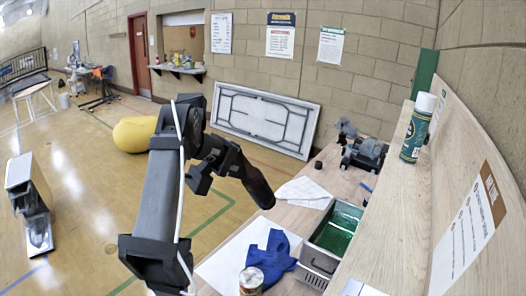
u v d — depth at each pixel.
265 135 3.432
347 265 0.383
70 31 7.824
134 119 3.386
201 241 1.919
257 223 0.990
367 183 1.282
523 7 0.107
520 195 0.152
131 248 0.286
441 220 0.403
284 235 0.927
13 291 1.014
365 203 1.093
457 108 0.530
